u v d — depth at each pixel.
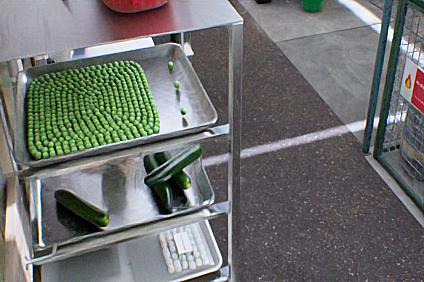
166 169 1.284
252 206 2.880
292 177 3.071
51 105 1.241
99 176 1.390
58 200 1.286
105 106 1.235
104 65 1.396
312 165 3.157
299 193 2.960
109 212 1.280
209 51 4.378
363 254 2.596
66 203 1.263
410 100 2.763
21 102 1.255
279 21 4.842
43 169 1.078
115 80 1.333
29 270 0.938
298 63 4.188
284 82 3.951
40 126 1.172
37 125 1.171
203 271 1.368
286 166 3.153
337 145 3.313
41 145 1.113
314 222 2.776
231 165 1.184
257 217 2.812
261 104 3.710
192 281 1.380
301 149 3.285
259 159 3.211
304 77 4.011
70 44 0.945
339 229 2.733
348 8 5.062
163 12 1.056
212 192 1.291
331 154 3.240
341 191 2.968
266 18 4.901
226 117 3.585
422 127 2.844
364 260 2.565
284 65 4.164
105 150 1.107
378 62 2.929
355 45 4.428
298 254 2.602
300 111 3.631
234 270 1.350
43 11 1.068
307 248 2.632
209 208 1.290
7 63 1.427
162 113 1.235
